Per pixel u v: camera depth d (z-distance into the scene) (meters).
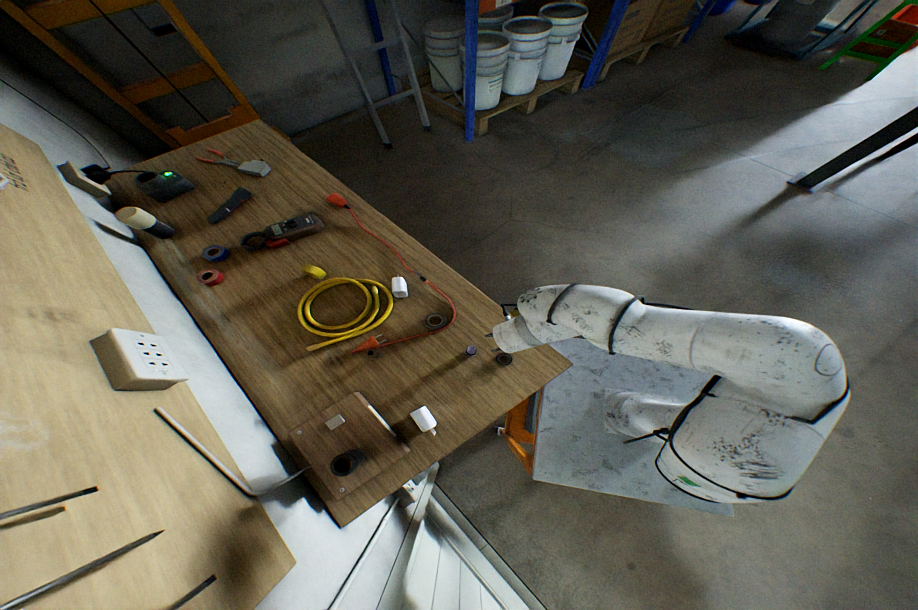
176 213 0.774
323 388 0.558
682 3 2.156
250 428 0.495
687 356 0.251
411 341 0.593
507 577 1.018
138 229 0.754
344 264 0.682
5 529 0.199
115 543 0.236
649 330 0.278
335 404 0.516
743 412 0.237
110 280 0.504
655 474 0.580
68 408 0.290
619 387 0.656
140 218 0.661
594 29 2.091
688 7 2.227
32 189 0.546
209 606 0.249
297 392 0.556
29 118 0.849
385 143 2.004
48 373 0.303
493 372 0.559
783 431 0.219
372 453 0.479
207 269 0.669
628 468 0.586
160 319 0.548
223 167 0.848
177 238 0.736
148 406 0.361
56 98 1.245
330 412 0.510
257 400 0.552
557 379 0.668
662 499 0.562
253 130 0.920
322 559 0.392
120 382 0.346
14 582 0.185
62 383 0.305
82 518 0.233
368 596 0.400
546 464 0.595
